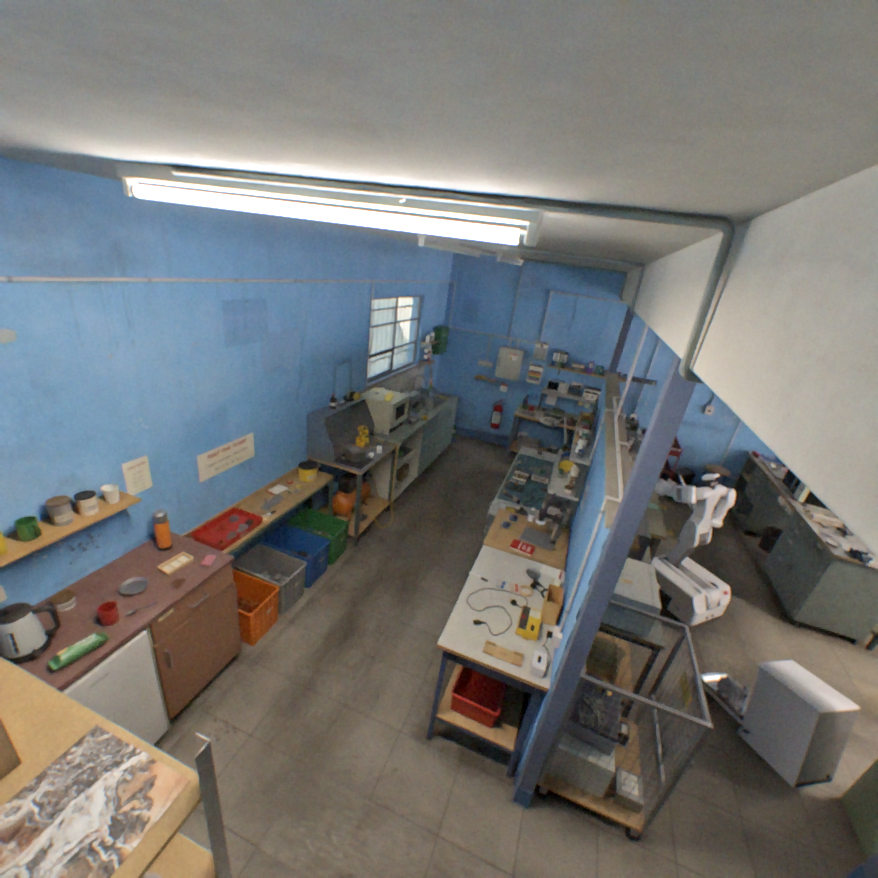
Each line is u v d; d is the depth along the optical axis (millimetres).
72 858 759
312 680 2907
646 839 2319
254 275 2888
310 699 2785
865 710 3268
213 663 2704
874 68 256
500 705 2481
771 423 474
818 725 2479
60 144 1065
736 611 4117
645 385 6077
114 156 1147
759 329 582
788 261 549
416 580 3935
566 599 2463
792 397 444
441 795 2383
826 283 439
